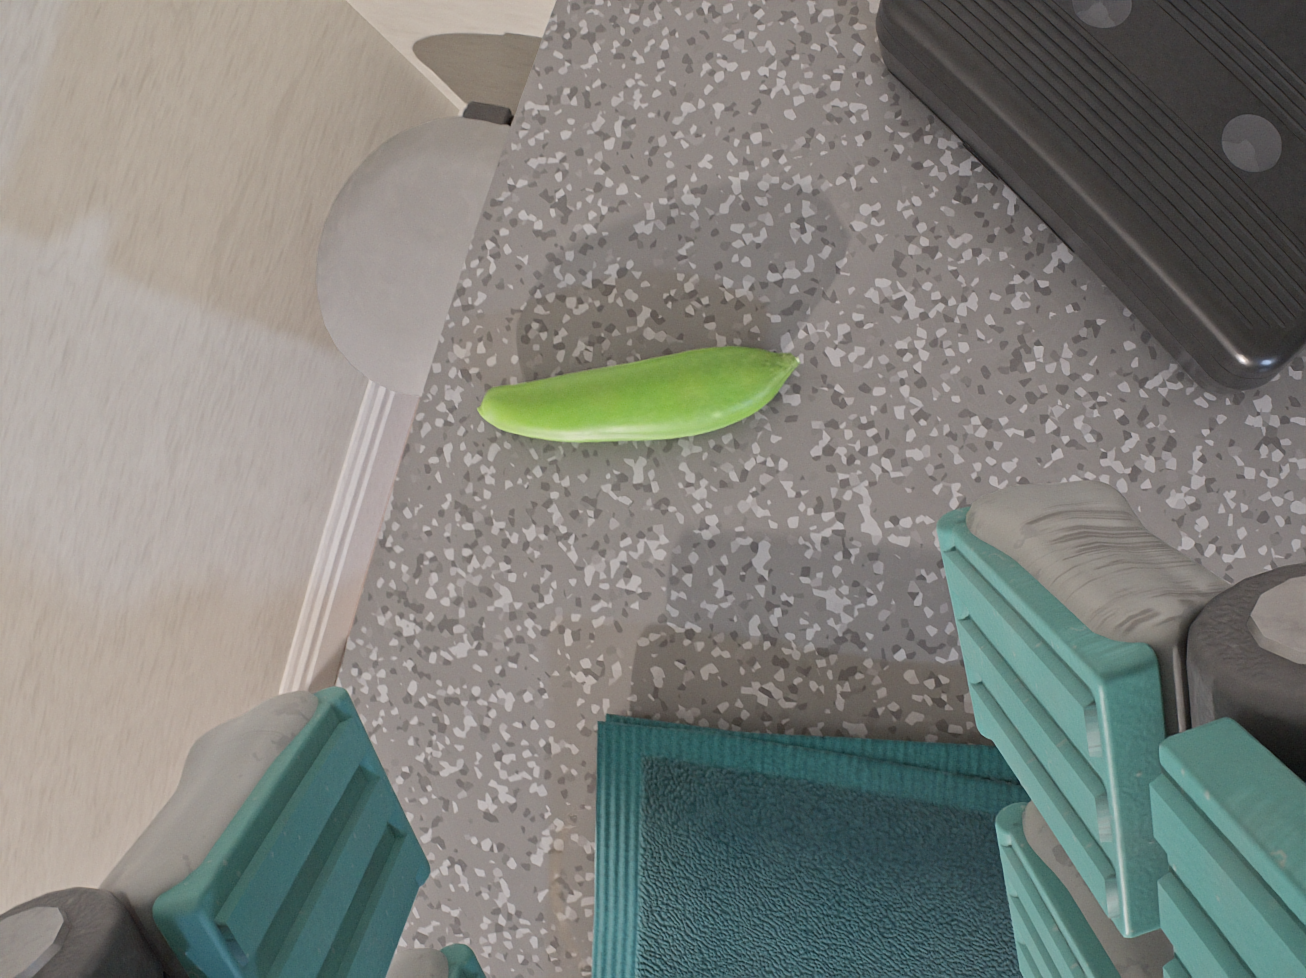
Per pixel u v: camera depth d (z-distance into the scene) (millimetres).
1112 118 178
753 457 224
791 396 223
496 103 1075
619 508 232
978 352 212
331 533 1173
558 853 234
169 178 759
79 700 847
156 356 816
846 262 220
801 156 223
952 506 213
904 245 217
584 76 238
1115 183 178
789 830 209
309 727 70
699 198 229
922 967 201
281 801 63
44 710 807
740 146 227
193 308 840
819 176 222
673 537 229
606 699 232
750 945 210
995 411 211
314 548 1159
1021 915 78
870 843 204
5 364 667
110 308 748
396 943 72
